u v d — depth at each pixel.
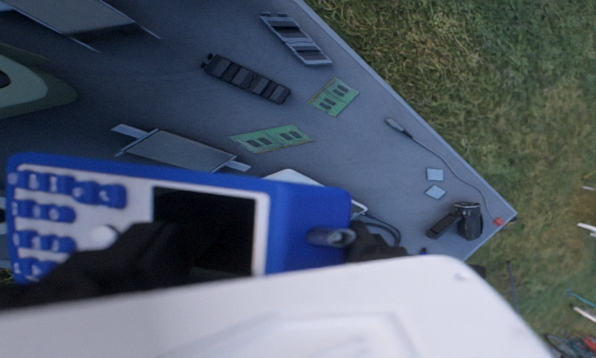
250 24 0.234
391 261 0.071
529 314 2.527
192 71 0.222
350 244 0.101
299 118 0.287
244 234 0.078
